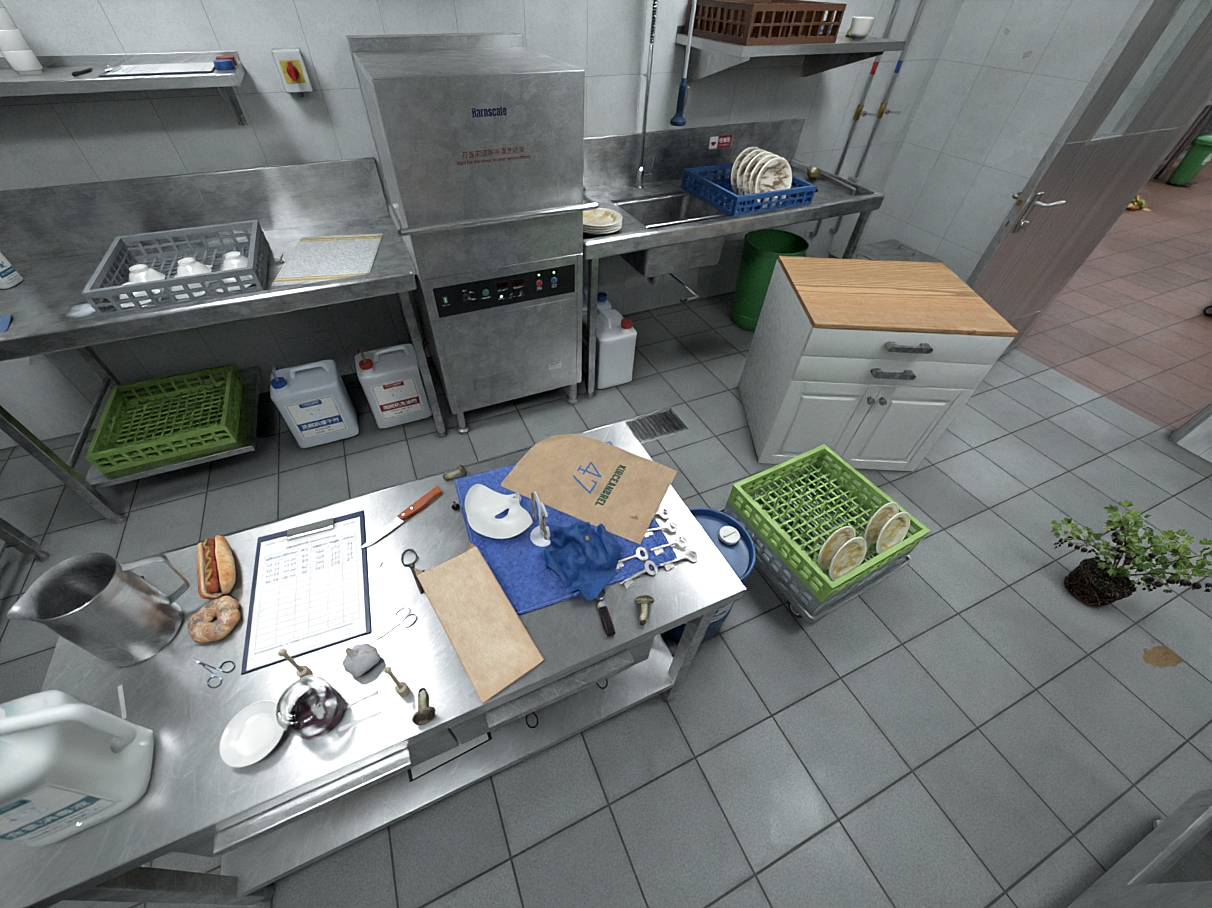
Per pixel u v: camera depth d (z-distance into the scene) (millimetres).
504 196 1781
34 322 1609
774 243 3134
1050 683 1659
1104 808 1412
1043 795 1432
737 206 2348
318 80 1937
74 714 629
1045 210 2203
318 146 2076
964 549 2040
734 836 1352
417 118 1520
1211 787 1453
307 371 2288
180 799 746
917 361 1909
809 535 1803
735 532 1566
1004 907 1258
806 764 1477
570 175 1827
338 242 2097
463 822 1364
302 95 1919
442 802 1395
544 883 1276
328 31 1857
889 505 1709
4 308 1669
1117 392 2833
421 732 817
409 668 890
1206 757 1509
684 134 2664
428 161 1610
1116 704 1615
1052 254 2495
